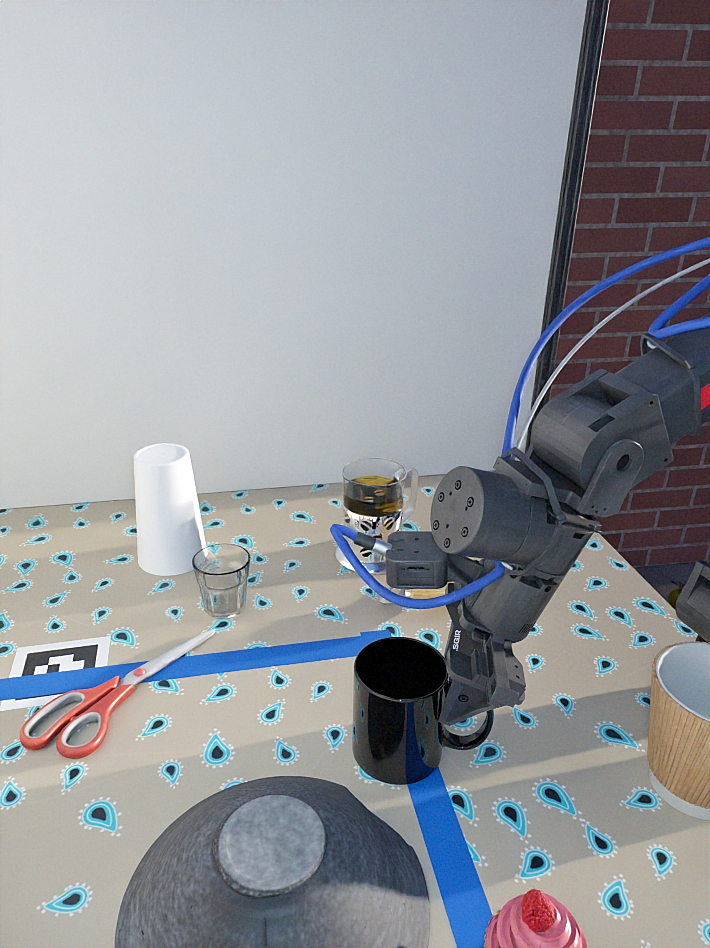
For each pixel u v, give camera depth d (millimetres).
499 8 887
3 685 723
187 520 882
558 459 515
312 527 1005
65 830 580
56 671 742
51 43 815
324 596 862
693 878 553
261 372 1025
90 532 986
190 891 478
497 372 1099
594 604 856
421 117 922
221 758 645
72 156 865
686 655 625
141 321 963
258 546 959
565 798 613
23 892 535
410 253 994
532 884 545
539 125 955
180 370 1001
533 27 903
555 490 504
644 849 573
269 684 728
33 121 843
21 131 845
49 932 510
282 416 1061
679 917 526
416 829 584
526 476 504
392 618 826
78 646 776
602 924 520
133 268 932
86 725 678
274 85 874
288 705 703
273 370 1028
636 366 528
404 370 1067
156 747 655
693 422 515
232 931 456
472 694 580
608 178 1745
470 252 1010
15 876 546
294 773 631
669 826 592
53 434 1006
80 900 530
